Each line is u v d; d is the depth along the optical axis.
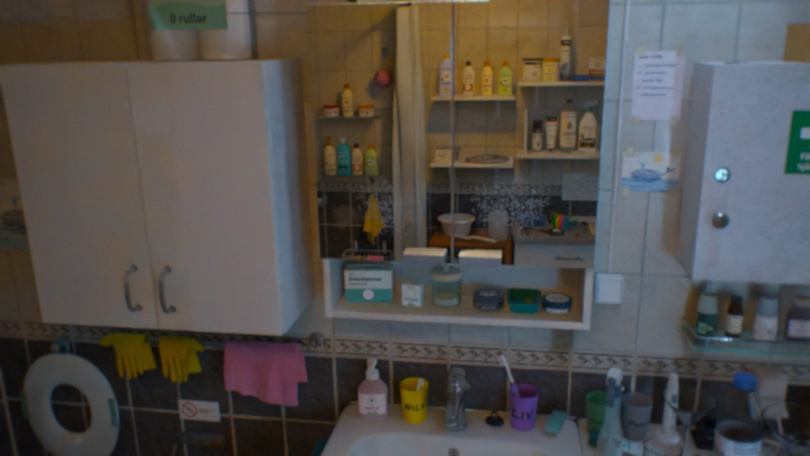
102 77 1.407
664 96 1.470
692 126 1.444
